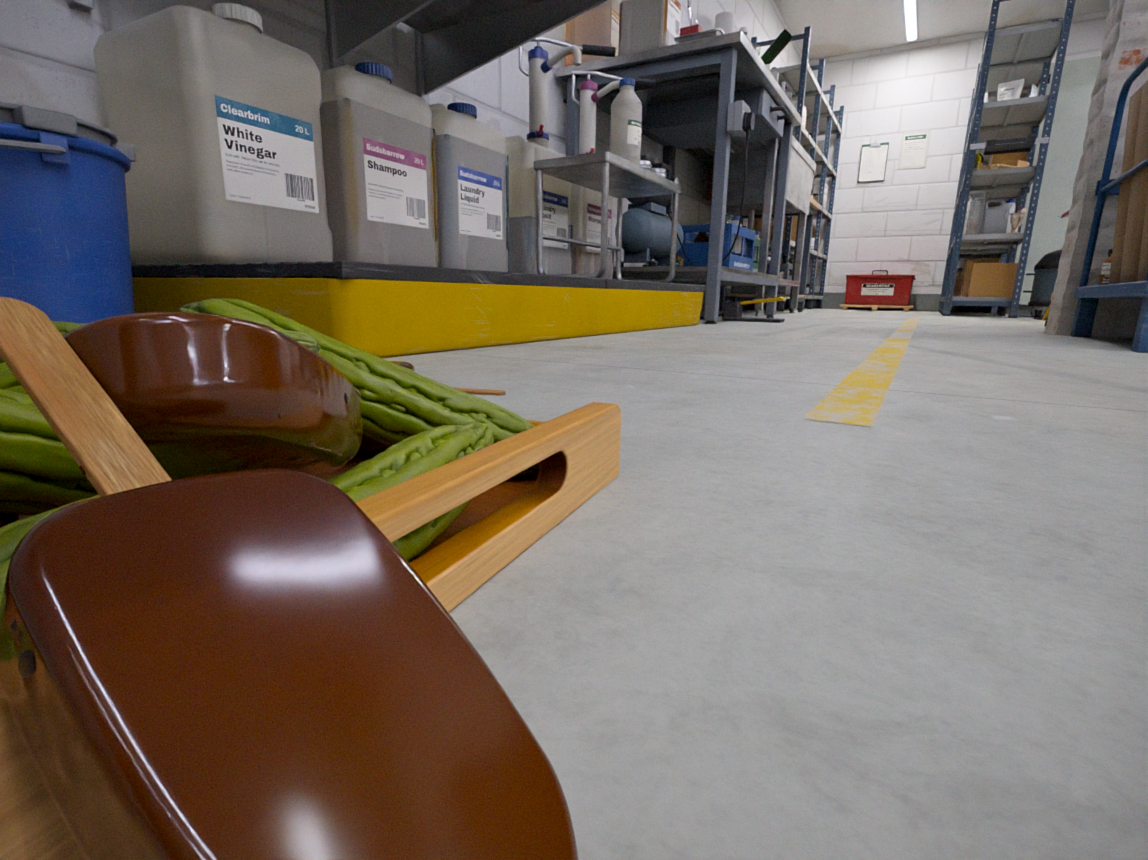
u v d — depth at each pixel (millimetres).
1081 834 106
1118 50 1601
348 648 85
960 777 118
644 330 1609
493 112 1923
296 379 132
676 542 229
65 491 174
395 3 1280
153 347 108
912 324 2365
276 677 76
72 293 734
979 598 190
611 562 210
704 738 127
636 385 626
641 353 975
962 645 164
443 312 917
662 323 1700
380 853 68
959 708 138
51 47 970
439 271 894
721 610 180
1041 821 108
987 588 196
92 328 107
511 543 206
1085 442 406
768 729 130
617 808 110
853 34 5016
